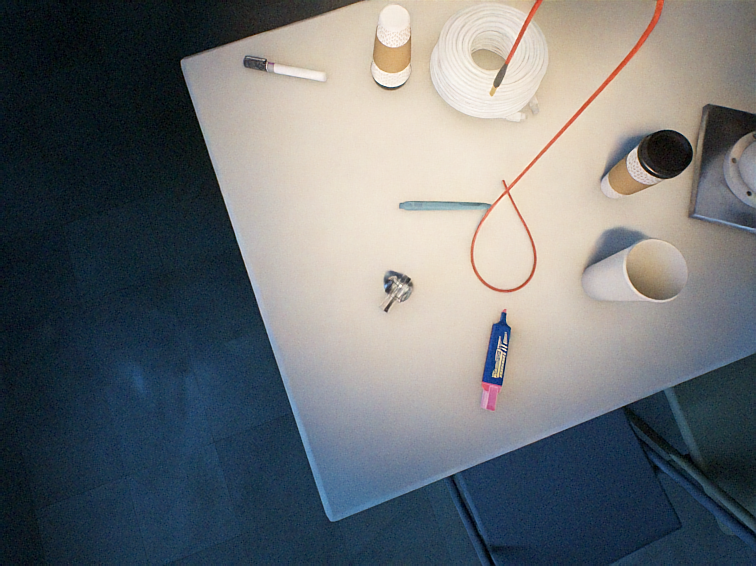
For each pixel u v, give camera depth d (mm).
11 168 1333
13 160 1337
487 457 506
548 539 750
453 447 506
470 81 524
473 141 571
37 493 1178
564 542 749
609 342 528
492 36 553
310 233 547
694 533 1178
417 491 1189
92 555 1153
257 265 540
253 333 1256
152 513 1172
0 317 1256
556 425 511
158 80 1388
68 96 1375
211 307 1267
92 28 1416
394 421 510
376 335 527
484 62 590
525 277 541
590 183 563
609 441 778
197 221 1311
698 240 551
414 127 573
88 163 1338
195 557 1155
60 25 1417
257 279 537
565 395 517
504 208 556
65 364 1236
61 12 1425
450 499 1186
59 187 1324
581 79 587
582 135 574
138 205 1317
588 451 775
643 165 461
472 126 574
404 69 547
